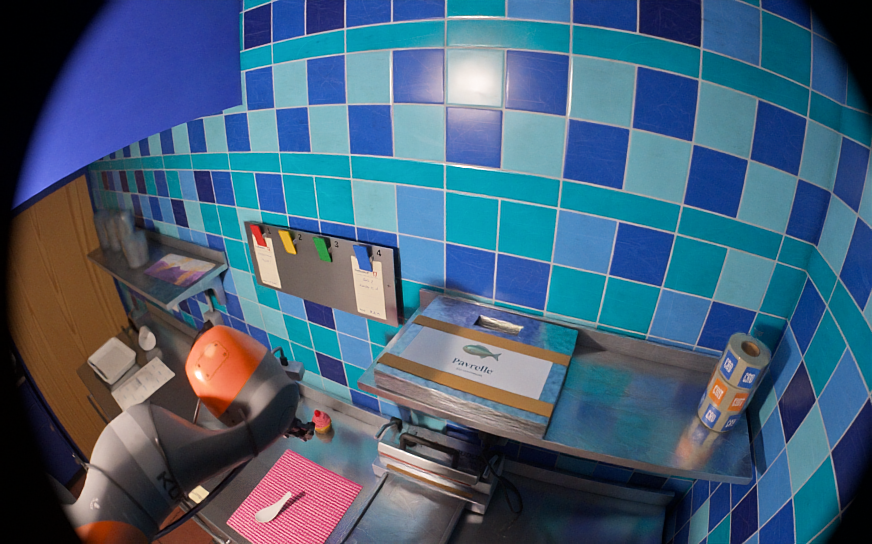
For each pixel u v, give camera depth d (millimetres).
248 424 439
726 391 549
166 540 1423
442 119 705
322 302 1033
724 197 567
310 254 966
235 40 752
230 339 485
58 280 1408
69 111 412
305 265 992
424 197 799
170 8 537
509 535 917
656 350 741
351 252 909
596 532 903
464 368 692
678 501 929
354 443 1172
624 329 765
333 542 877
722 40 441
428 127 722
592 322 787
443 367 694
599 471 988
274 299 1158
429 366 696
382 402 1184
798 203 501
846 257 393
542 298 806
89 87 437
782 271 568
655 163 596
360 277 933
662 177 602
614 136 604
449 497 962
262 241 1006
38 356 1273
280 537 862
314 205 918
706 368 711
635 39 507
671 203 615
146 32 512
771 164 499
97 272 1695
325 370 1223
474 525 947
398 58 672
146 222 1339
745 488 566
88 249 1603
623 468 950
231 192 1018
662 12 463
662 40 489
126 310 1955
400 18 629
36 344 1260
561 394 692
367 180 829
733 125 504
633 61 528
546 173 683
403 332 838
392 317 956
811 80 388
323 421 1178
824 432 364
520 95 631
